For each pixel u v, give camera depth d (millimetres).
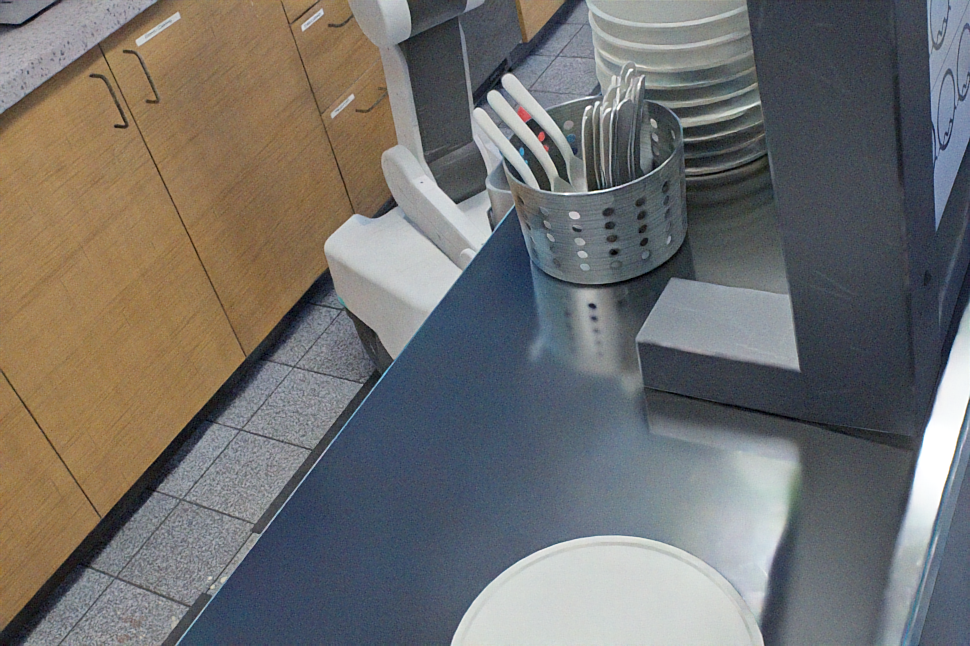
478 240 1921
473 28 2973
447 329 514
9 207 1807
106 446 2082
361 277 2081
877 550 377
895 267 358
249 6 2210
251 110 2267
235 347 2351
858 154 337
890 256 356
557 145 537
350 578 415
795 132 342
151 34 2002
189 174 2147
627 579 380
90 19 1859
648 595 373
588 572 386
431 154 2053
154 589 2080
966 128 473
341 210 2593
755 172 557
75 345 1976
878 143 331
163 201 2100
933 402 420
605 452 436
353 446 468
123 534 2207
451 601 397
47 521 1990
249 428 2369
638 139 506
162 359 2170
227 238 2271
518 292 524
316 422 2339
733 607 363
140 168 2036
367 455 462
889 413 402
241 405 2431
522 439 451
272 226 2388
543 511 420
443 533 422
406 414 476
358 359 2467
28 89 1772
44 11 1936
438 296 1952
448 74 1946
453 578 405
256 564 430
